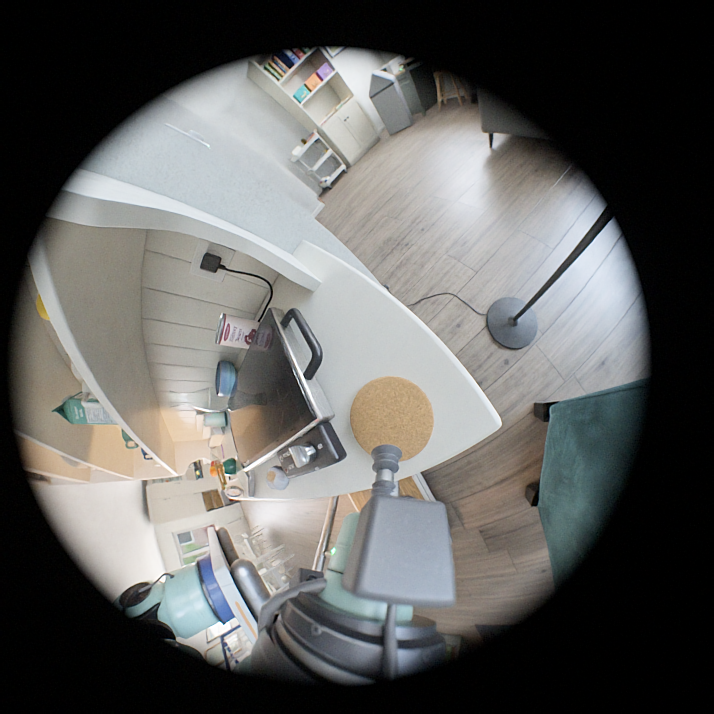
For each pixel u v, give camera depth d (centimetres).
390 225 91.9
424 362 13.0
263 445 24.2
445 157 47.8
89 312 6.0
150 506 144.8
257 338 28.5
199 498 237.4
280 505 165.9
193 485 250.2
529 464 31.5
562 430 16.9
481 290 54.9
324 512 113.3
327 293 22.4
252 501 243.7
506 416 44.7
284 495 26.6
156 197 7.0
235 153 63.1
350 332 19.0
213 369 48.1
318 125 66.0
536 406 33.7
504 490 36.4
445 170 52.0
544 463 22.2
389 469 8.8
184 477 257.7
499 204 35.8
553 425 22.0
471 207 48.7
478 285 55.7
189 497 222.5
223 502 269.6
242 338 31.7
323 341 22.1
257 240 19.4
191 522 204.6
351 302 19.3
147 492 158.8
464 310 62.4
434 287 73.5
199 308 30.2
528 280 35.9
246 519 296.3
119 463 30.2
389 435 13.9
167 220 7.1
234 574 10.9
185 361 38.8
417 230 77.5
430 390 12.4
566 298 22.7
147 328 24.3
